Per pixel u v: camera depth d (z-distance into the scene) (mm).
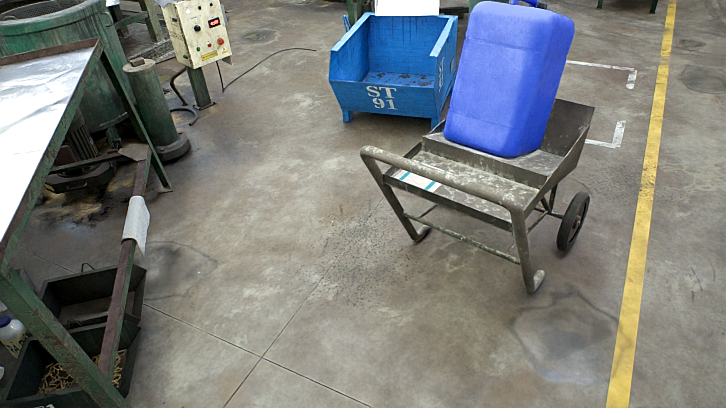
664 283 2221
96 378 1611
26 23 2641
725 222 2500
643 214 2586
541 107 2045
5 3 3040
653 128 3224
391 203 2182
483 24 1931
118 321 1885
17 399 1751
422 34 3654
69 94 2079
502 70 1921
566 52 2061
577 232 2438
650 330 2035
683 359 1924
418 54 3756
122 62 3161
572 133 2195
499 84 1938
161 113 3134
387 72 3922
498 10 1894
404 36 3705
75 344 1539
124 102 2700
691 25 4535
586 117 2149
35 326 1406
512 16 1864
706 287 2189
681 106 3419
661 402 1796
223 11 3644
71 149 2821
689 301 2136
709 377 1859
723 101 3434
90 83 2961
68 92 2096
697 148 3017
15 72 2356
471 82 2004
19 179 1612
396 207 2214
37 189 1548
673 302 2137
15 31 2649
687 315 2081
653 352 1956
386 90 3134
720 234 2437
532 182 1925
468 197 1915
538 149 2295
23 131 1872
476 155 2024
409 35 3689
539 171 1911
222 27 3596
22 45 2706
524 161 2026
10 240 1349
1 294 1313
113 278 2297
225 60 3896
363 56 3771
